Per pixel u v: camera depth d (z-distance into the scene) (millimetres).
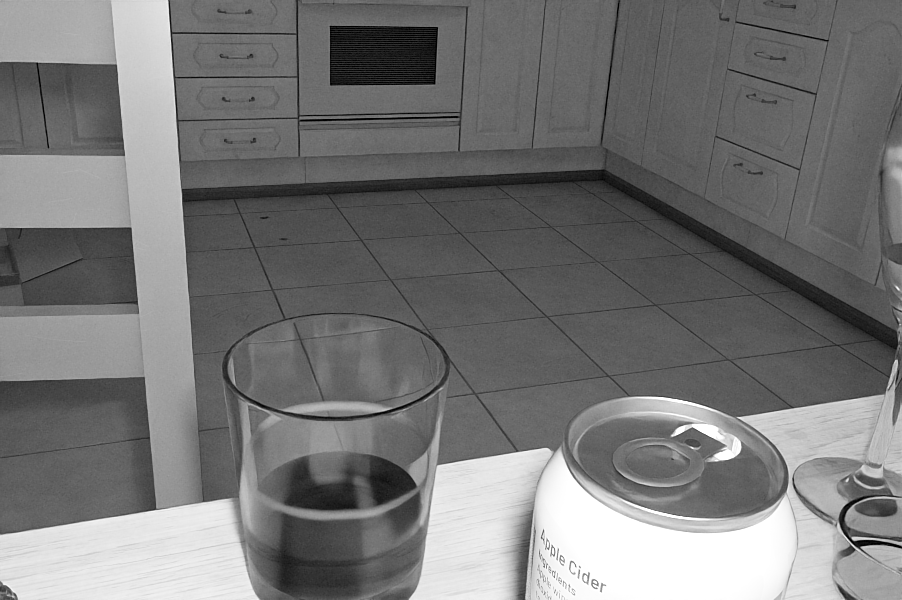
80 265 2507
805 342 2296
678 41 2948
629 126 3283
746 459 224
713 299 2528
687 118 2939
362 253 2715
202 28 2823
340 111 3080
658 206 3255
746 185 2688
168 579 331
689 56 2899
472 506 382
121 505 1535
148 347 626
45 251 2064
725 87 2740
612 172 3565
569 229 3030
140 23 561
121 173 590
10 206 587
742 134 2688
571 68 3316
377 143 3174
